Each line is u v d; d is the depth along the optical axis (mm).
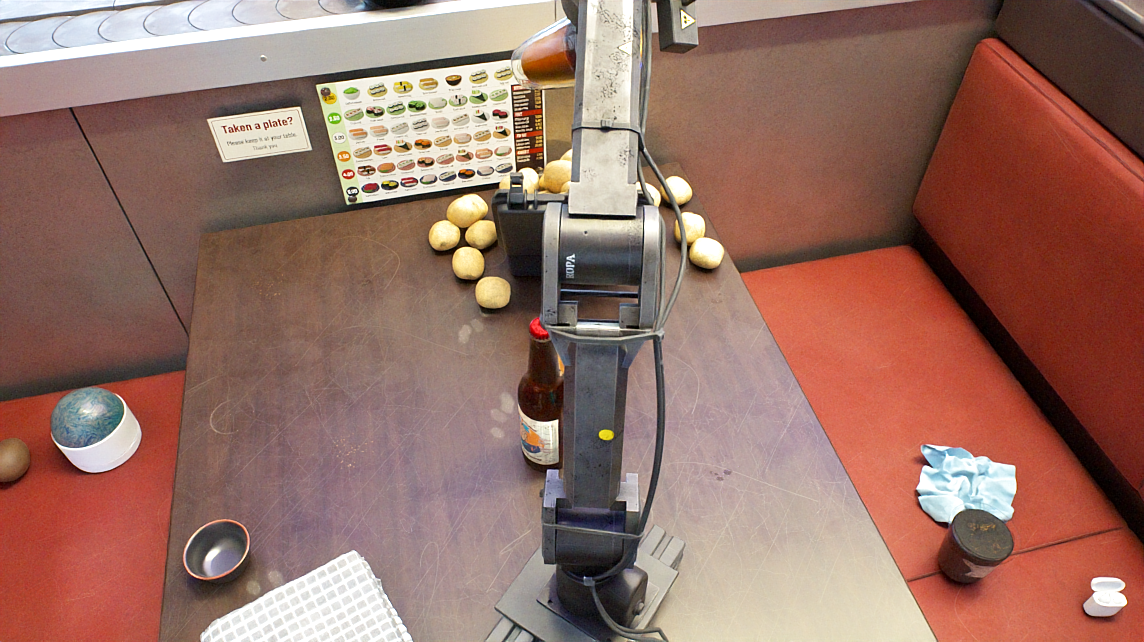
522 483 971
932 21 1327
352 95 1172
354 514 944
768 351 1107
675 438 1013
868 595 873
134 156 1178
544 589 827
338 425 1030
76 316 1364
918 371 1439
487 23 1142
